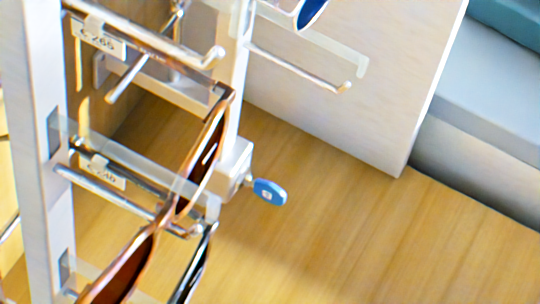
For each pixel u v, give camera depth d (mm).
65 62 797
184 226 934
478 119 960
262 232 944
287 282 924
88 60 836
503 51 997
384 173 998
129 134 971
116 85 740
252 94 998
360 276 940
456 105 959
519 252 981
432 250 966
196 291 905
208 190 913
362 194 982
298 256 939
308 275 931
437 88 961
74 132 878
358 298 929
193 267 666
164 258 915
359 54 896
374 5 848
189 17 957
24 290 879
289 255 938
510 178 998
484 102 963
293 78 956
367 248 955
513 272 969
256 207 956
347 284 934
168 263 914
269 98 992
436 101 966
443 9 819
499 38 1004
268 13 908
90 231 916
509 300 954
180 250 922
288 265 933
